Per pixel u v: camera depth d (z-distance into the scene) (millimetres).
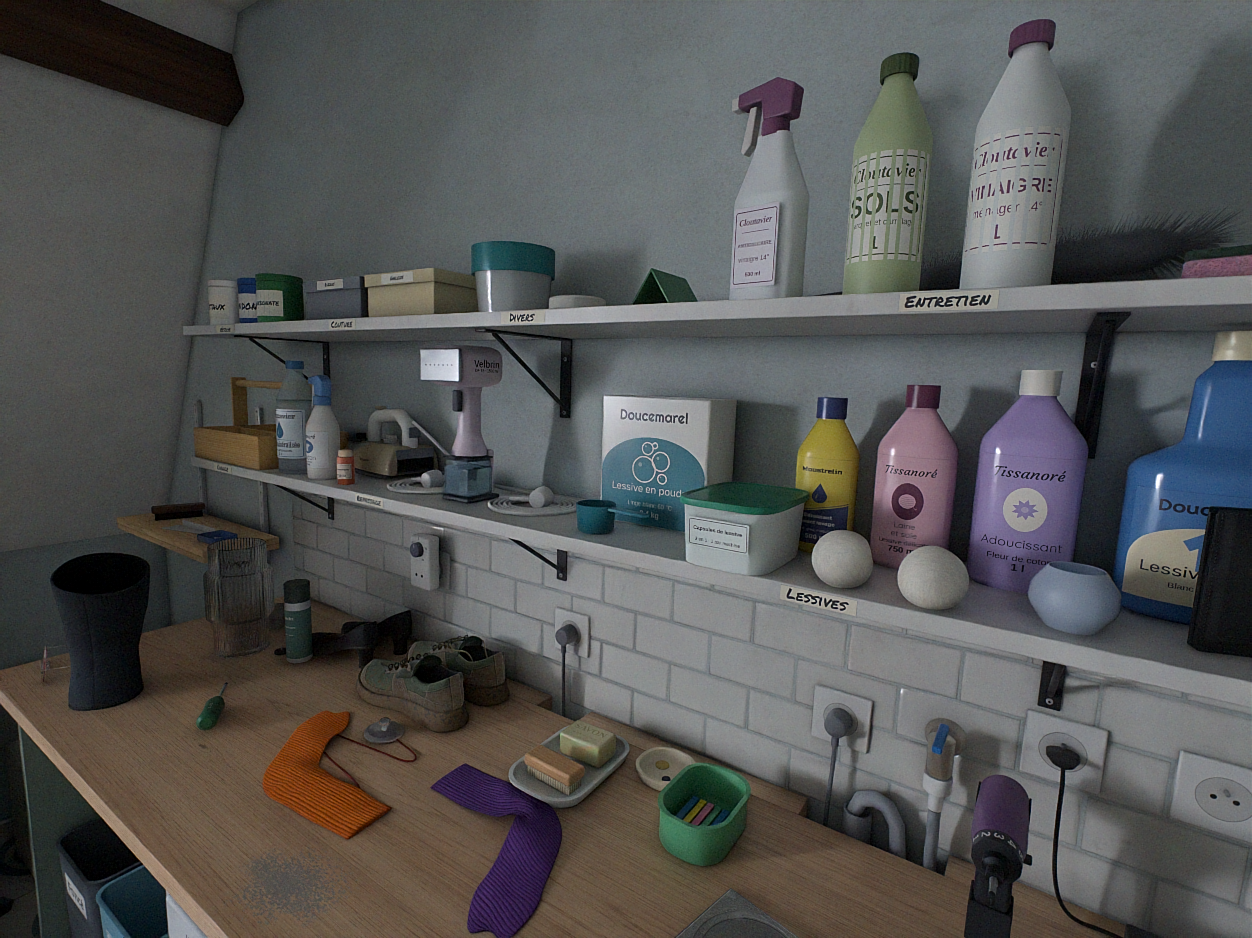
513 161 1210
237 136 1771
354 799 946
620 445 990
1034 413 699
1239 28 647
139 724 1135
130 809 918
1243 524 539
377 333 1206
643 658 1148
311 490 1268
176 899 798
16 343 1724
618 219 1090
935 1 795
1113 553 747
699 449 915
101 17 1493
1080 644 571
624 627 1166
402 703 1198
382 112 1412
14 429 1823
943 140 804
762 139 763
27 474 1906
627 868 837
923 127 651
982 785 742
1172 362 701
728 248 982
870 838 945
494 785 985
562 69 1126
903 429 776
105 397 1955
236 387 1628
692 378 1039
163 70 1576
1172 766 735
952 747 815
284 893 779
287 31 1587
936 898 805
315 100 1549
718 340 1006
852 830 912
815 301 670
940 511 758
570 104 1123
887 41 829
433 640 1488
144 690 1254
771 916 769
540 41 1147
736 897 787
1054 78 589
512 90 1195
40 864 1393
